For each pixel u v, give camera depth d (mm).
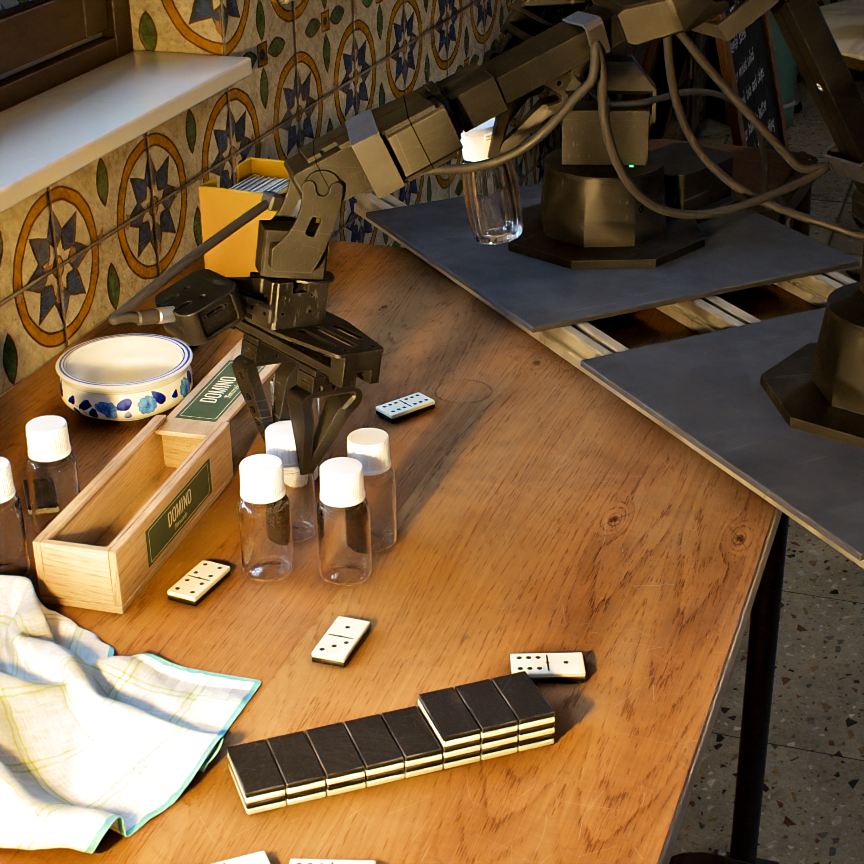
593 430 1387
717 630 1106
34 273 1575
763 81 3513
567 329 1510
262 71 2000
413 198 2589
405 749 967
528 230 1717
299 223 1116
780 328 1488
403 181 1110
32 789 935
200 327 1086
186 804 950
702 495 1280
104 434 1397
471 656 1083
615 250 1657
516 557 1199
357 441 1178
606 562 1190
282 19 2034
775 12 1187
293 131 2113
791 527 2734
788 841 2023
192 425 1303
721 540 1216
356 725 989
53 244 1601
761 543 1211
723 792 2112
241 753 966
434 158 1104
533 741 988
